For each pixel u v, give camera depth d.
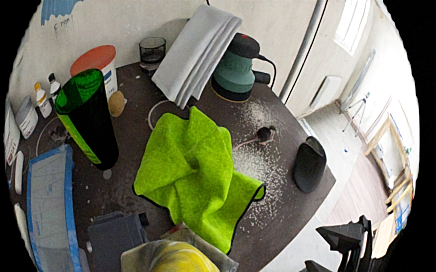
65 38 0.247
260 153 0.338
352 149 1.789
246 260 0.211
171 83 0.343
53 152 0.188
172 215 0.224
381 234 0.717
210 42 0.329
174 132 0.315
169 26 0.440
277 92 1.081
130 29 0.377
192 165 0.271
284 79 1.005
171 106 0.370
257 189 0.245
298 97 1.343
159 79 0.365
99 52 0.295
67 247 0.125
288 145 0.369
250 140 0.354
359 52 1.547
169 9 0.395
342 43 1.171
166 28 0.441
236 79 0.382
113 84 0.335
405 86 0.726
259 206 0.270
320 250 0.373
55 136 0.240
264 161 0.329
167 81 0.353
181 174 0.246
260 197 0.276
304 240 0.396
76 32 0.265
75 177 0.221
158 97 0.380
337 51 1.116
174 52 0.351
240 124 0.376
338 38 1.074
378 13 0.751
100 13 0.280
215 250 0.189
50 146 0.231
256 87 0.485
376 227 0.904
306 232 0.413
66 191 0.163
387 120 1.335
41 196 0.140
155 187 0.234
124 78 0.405
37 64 0.204
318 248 0.378
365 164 1.658
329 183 0.324
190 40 0.337
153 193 0.246
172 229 0.217
